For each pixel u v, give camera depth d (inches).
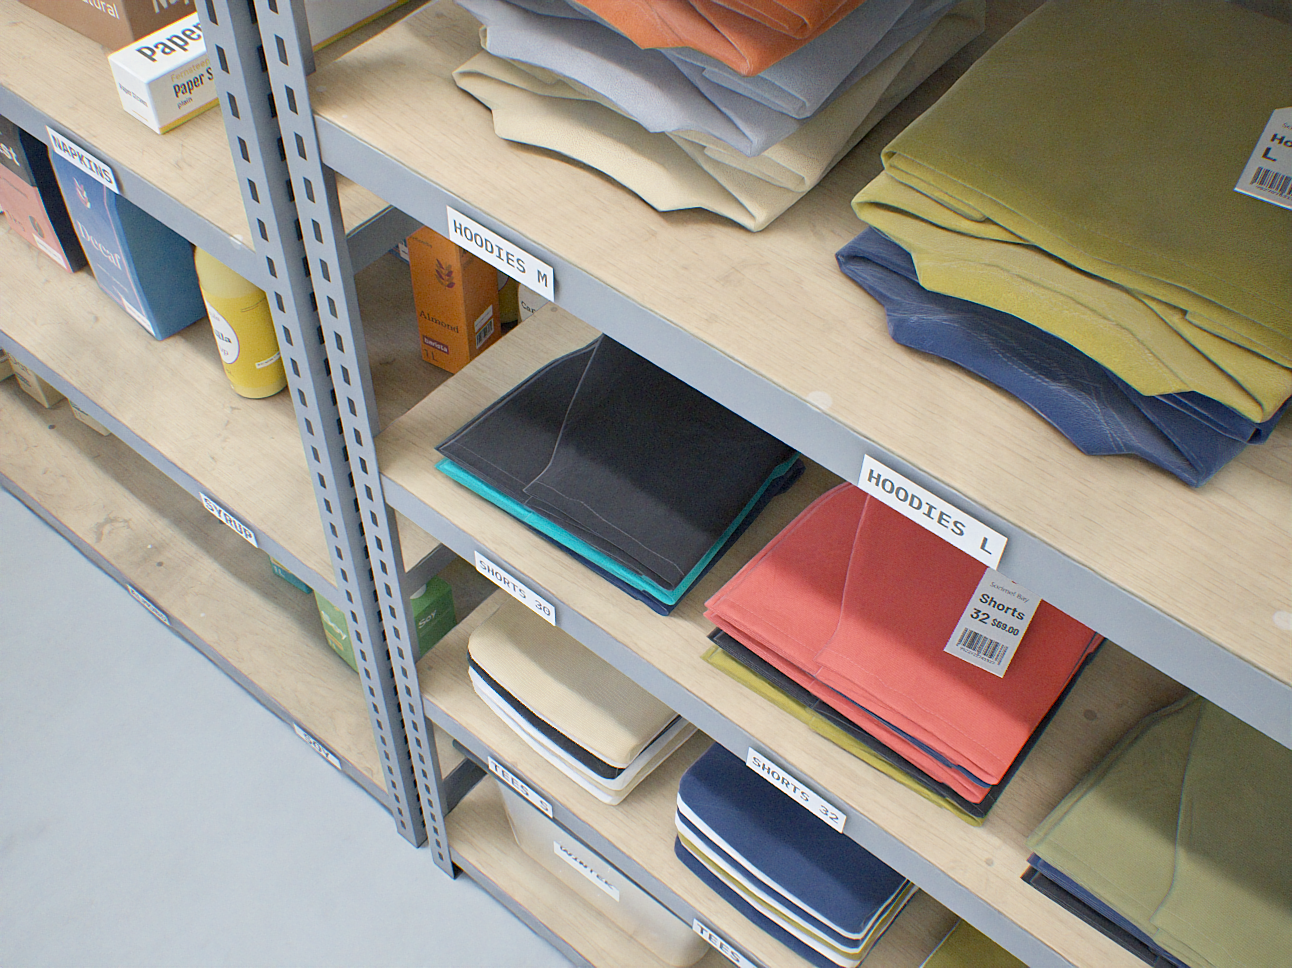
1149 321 29.19
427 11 40.20
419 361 67.28
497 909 73.51
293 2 36.49
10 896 73.13
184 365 66.63
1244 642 27.40
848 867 50.67
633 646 44.39
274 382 64.91
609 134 35.83
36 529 88.09
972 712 39.29
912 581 42.05
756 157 34.71
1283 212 29.83
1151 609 27.96
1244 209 29.97
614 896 65.32
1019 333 31.86
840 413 30.88
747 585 42.38
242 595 80.70
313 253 41.70
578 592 45.62
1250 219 29.80
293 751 78.92
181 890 73.62
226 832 75.74
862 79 36.04
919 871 40.76
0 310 68.56
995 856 40.29
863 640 40.74
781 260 33.98
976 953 50.19
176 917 72.70
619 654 44.96
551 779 57.68
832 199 35.49
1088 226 30.13
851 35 33.71
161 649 82.85
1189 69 32.40
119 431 65.09
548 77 36.94
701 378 33.06
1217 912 37.59
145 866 74.39
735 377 32.18
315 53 51.34
